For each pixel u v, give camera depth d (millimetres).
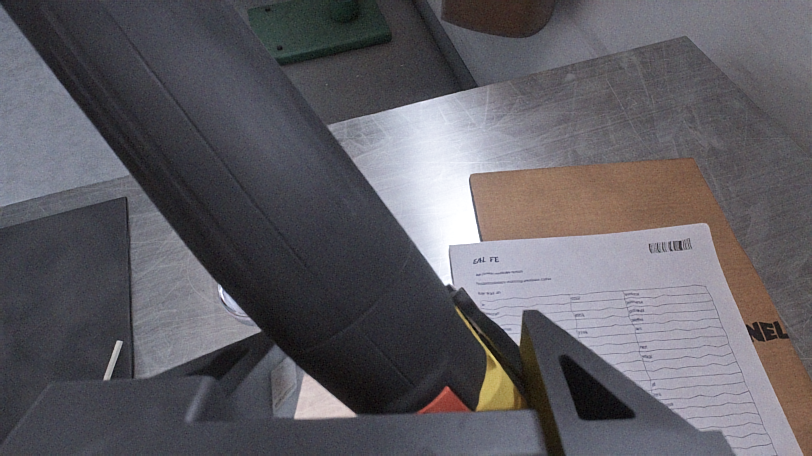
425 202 415
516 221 398
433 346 94
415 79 1578
